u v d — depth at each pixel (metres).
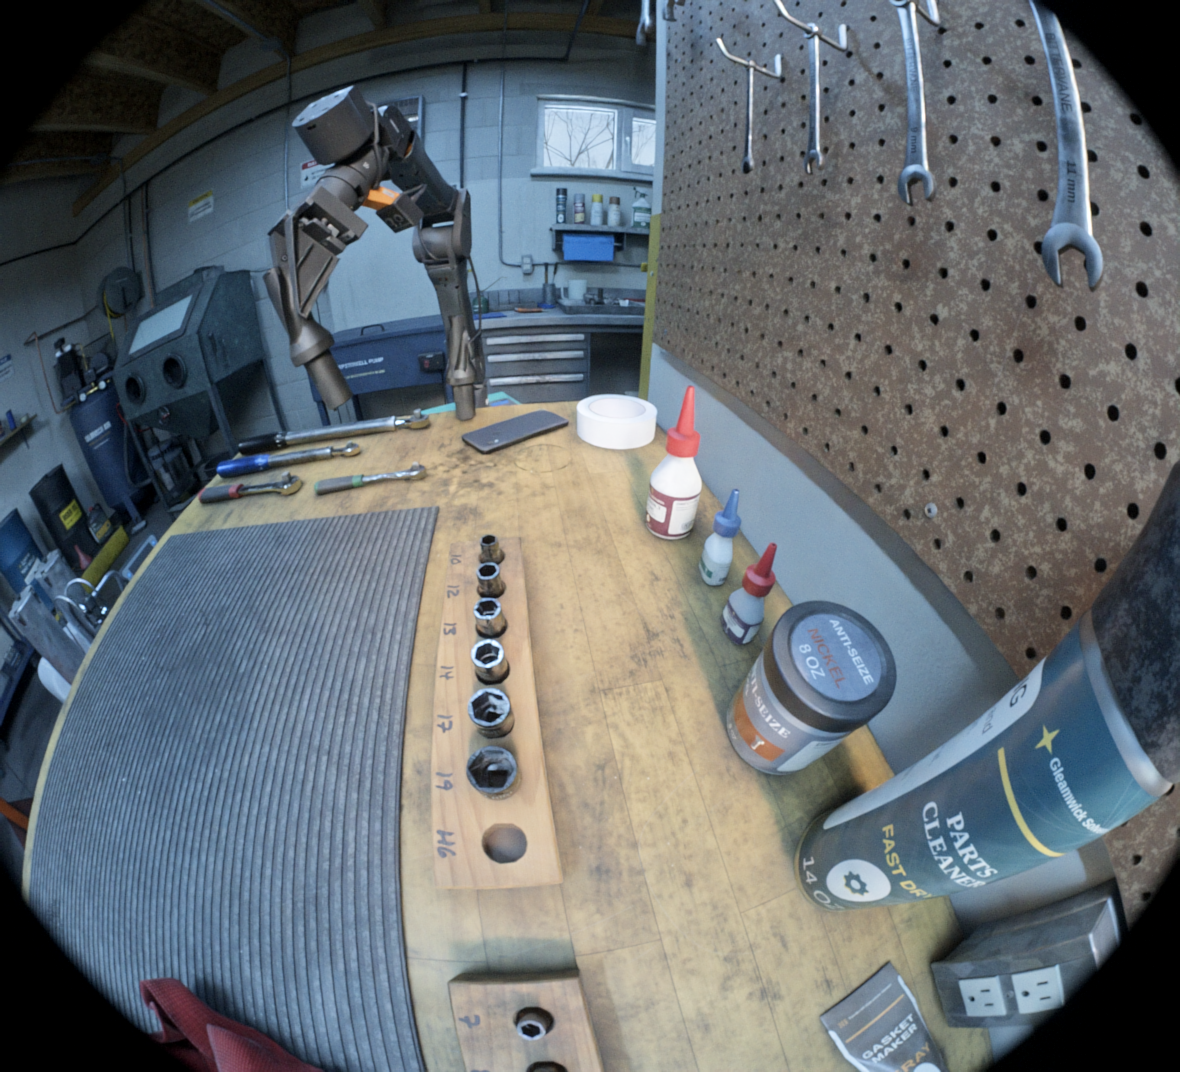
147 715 0.140
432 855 0.137
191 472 1.840
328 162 0.210
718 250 0.305
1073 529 0.067
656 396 0.593
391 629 0.253
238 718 0.171
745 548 0.342
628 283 2.091
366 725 0.191
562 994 0.073
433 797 0.149
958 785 0.061
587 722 0.211
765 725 0.162
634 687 0.231
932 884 0.052
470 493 0.406
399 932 0.096
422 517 0.364
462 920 0.110
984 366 0.102
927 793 0.074
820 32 0.068
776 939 0.096
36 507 0.658
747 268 0.269
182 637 0.208
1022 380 0.083
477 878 0.118
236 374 1.513
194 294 1.118
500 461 0.464
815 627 0.168
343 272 1.690
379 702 0.205
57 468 0.856
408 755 0.183
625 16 0.934
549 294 1.912
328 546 0.321
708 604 0.288
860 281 0.162
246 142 0.925
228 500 0.388
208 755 0.141
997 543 0.106
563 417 0.557
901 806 0.083
